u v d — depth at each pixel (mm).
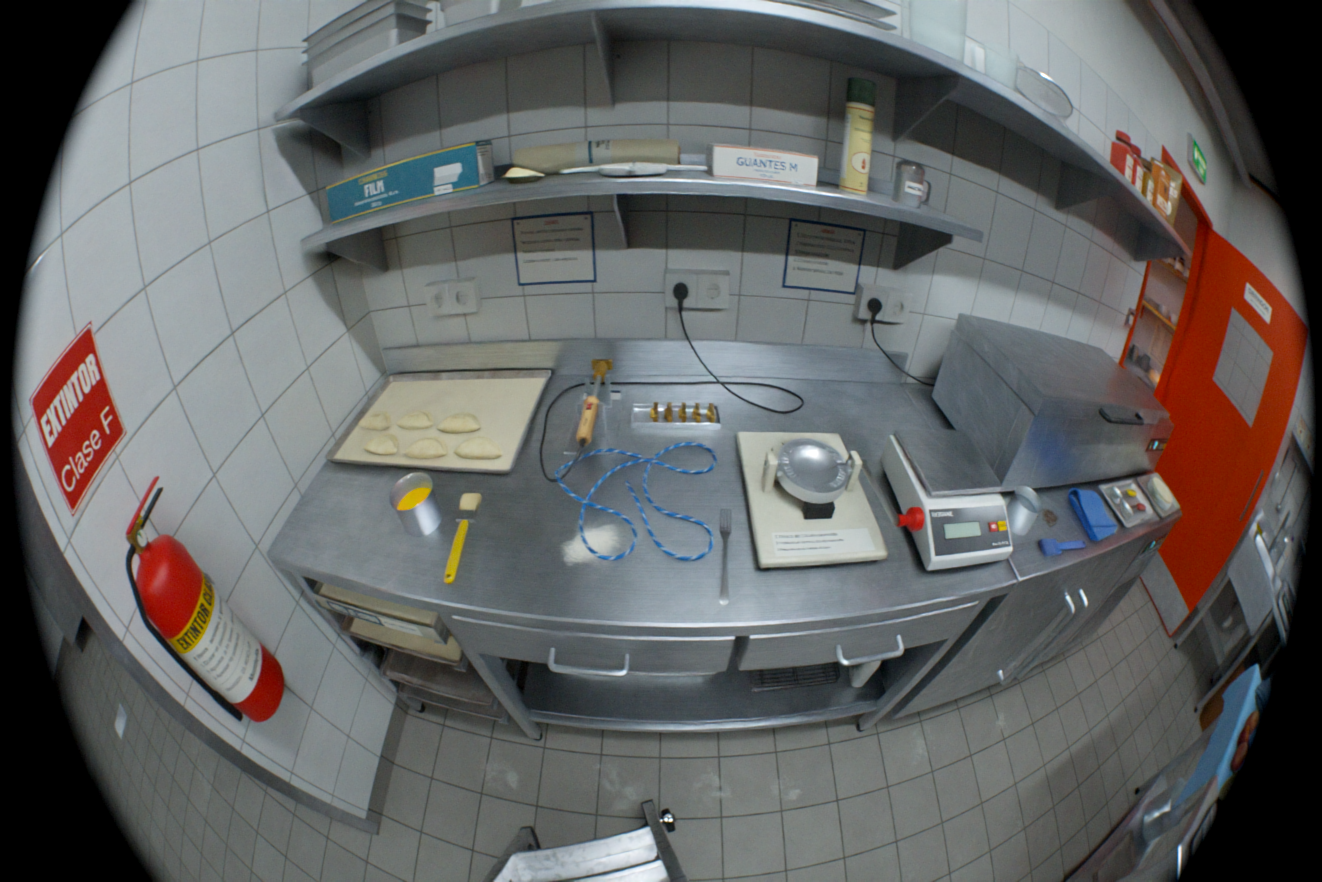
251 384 616
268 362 670
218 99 307
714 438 981
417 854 759
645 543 748
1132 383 753
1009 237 908
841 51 626
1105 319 986
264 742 475
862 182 725
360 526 732
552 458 921
